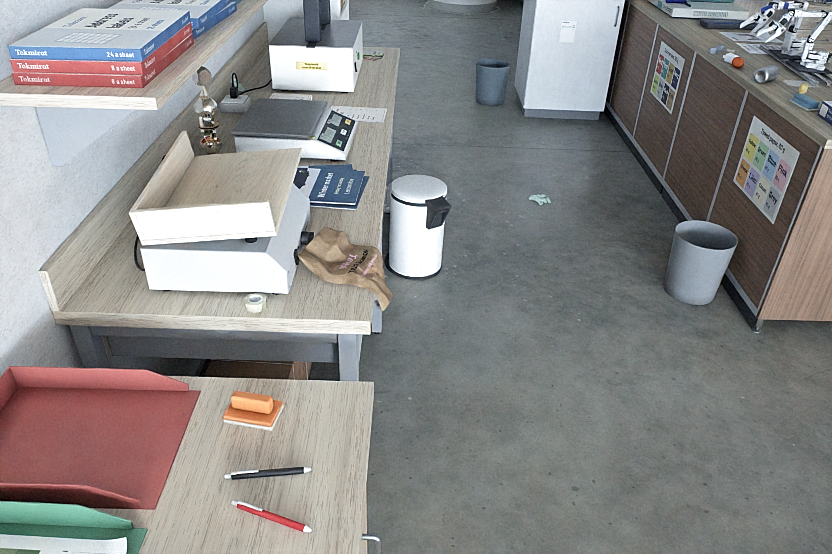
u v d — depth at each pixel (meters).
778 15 5.527
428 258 3.060
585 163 4.348
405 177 3.040
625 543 1.954
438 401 2.431
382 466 2.167
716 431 2.351
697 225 3.065
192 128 2.121
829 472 2.207
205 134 1.966
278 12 3.129
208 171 1.531
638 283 3.150
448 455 2.216
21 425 1.101
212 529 0.954
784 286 2.712
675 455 2.250
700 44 3.498
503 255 3.323
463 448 2.245
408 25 7.524
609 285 3.127
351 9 8.151
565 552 1.922
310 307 1.387
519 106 5.269
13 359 1.219
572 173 4.204
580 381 2.551
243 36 2.791
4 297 1.186
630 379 2.570
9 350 1.206
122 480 1.015
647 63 4.242
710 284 2.946
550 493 2.099
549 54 4.761
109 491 0.956
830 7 5.220
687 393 2.514
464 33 7.294
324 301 1.406
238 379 1.223
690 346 2.757
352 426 1.134
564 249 3.395
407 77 5.821
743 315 2.947
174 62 1.272
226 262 1.359
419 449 2.234
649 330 2.841
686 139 3.603
